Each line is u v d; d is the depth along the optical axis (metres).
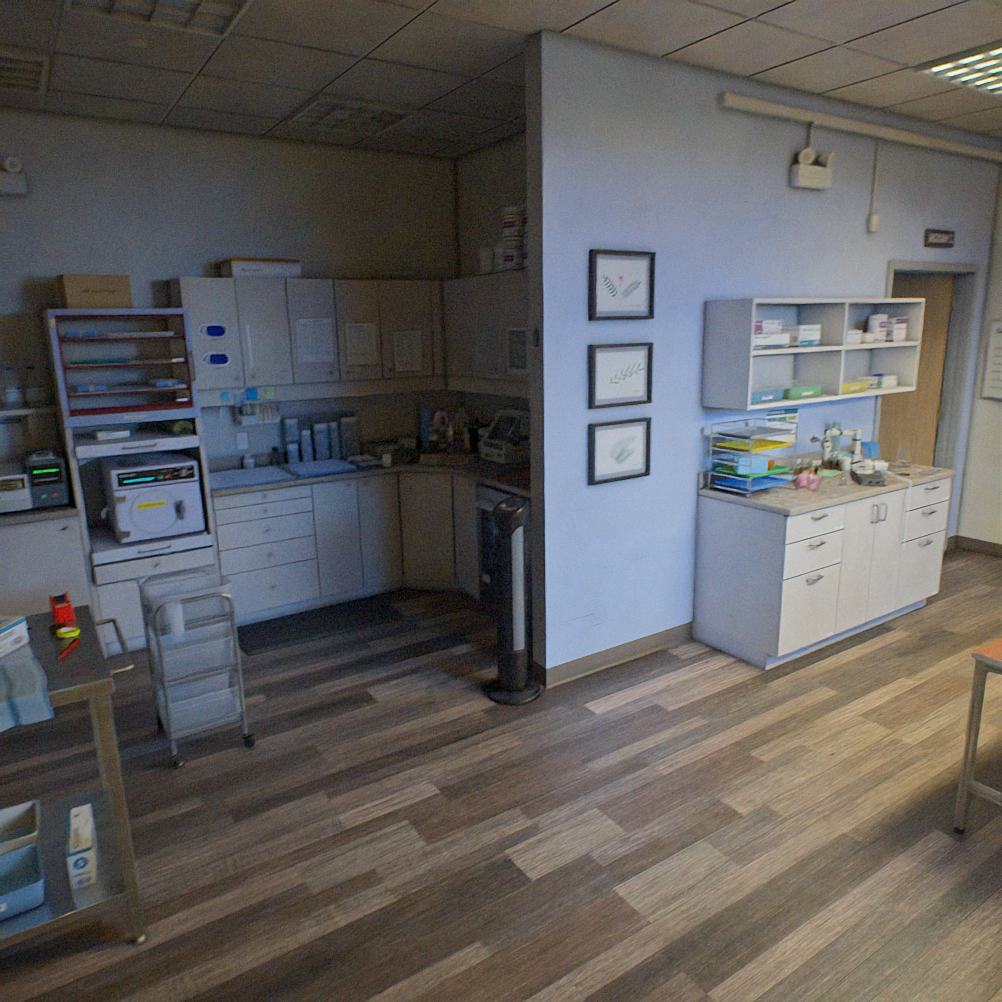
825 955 2.203
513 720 3.546
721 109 3.812
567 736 3.399
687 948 2.238
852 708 3.588
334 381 5.049
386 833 2.774
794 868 2.553
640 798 2.946
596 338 3.631
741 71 3.762
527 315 4.527
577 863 2.599
